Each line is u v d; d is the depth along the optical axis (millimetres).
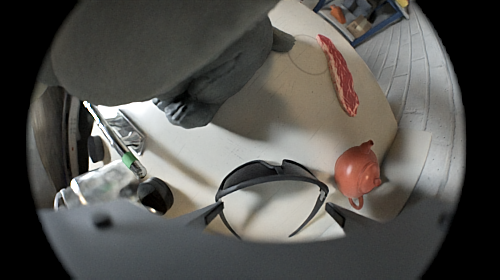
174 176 182
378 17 433
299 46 144
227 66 85
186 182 183
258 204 186
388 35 262
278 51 140
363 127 161
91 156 157
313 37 139
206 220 72
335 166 160
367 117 157
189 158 176
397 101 187
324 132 165
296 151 170
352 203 148
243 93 159
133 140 158
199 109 118
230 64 85
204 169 178
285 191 181
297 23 136
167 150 175
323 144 168
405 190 89
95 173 103
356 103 146
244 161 174
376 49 379
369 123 159
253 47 78
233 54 76
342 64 135
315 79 152
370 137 163
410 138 113
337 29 833
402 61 168
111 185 120
